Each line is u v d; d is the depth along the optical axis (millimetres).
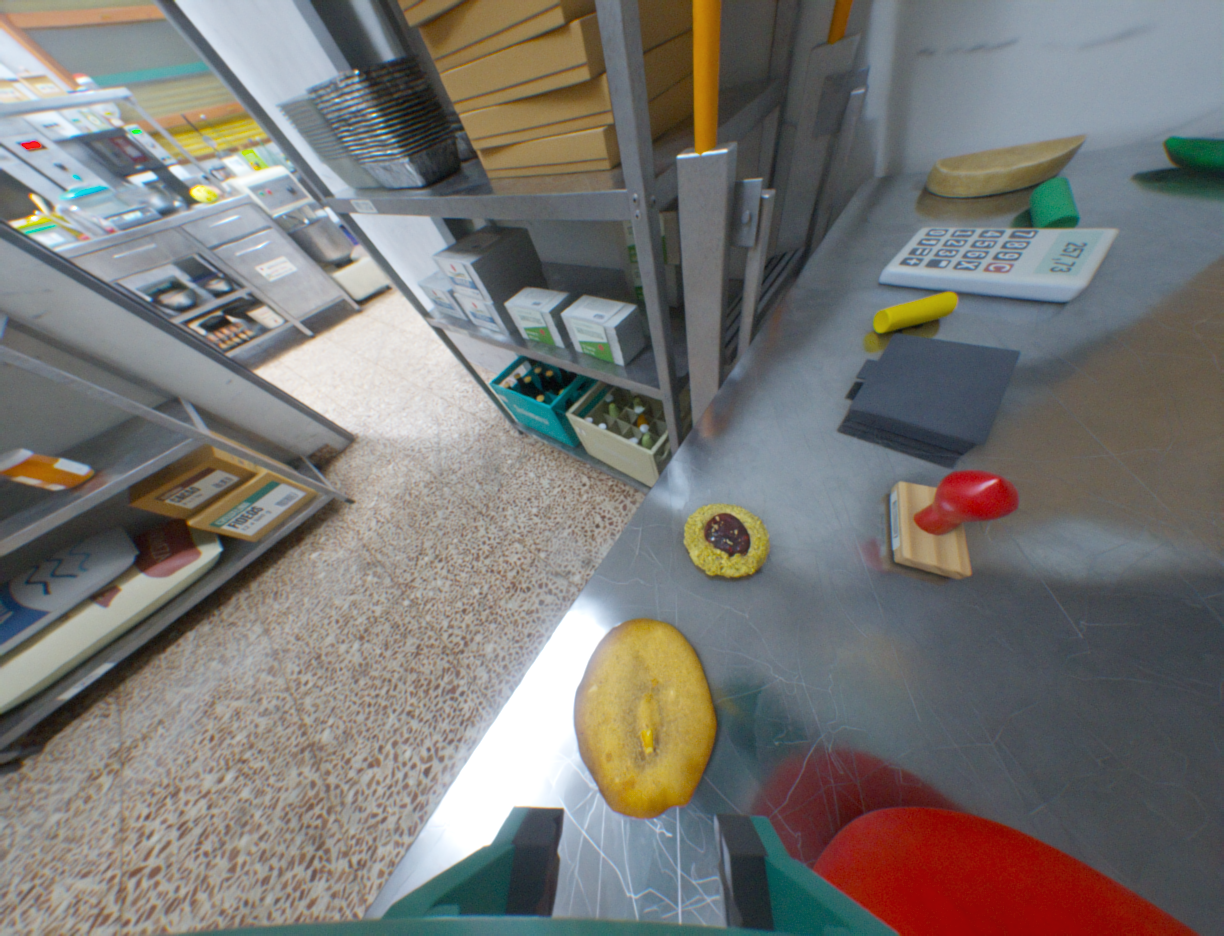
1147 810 145
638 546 253
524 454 1547
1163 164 397
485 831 178
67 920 907
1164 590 182
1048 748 157
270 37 954
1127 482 214
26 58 3379
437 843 180
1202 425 226
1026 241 342
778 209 678
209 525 1278
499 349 1672
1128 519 203
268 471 1362
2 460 995
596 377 729
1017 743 159
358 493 1628
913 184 511
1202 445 219
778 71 517
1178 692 161
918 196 486
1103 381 257
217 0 982
